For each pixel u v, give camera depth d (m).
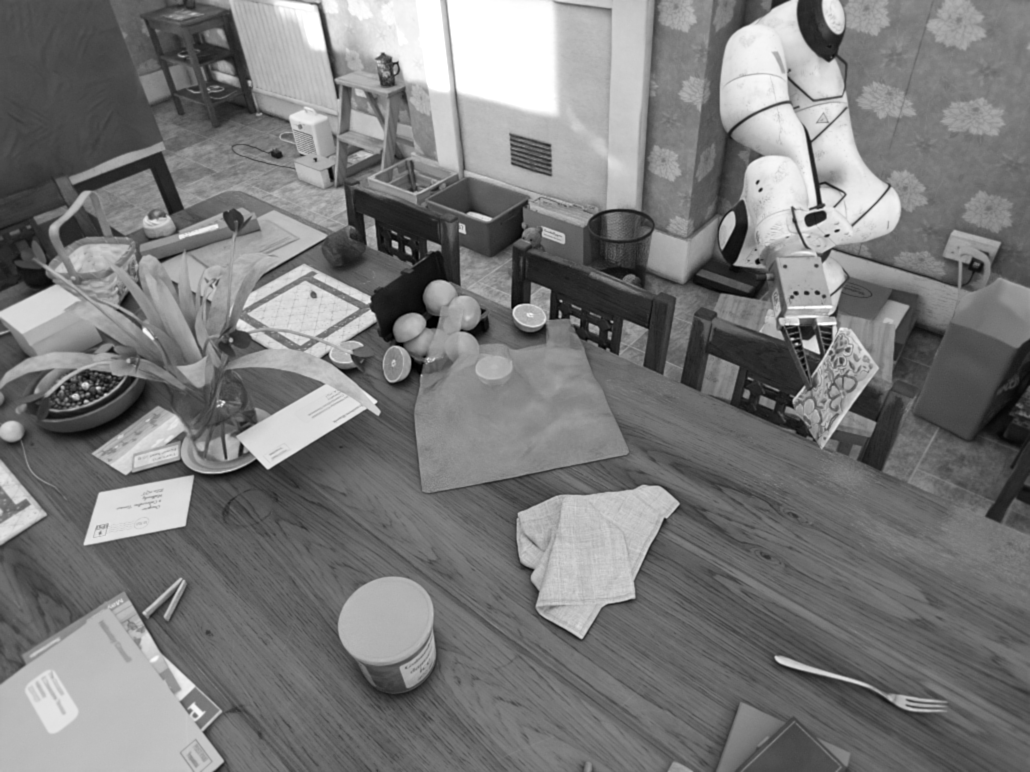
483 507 1.145
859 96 2.335
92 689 0.939
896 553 1.033
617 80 2.559
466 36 2.954
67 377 1.019
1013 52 2.003
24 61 1.884
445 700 0.912
